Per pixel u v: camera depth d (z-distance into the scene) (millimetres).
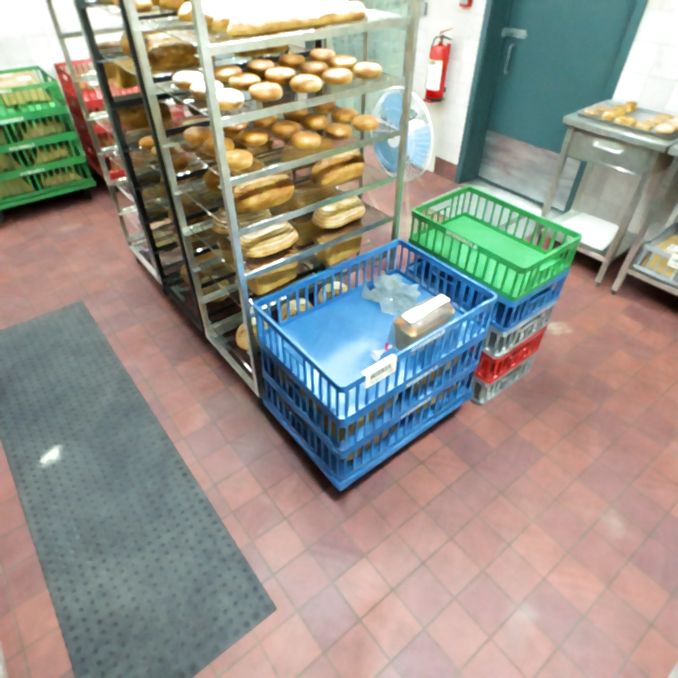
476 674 1507
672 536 1837
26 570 1743
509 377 2331
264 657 1540
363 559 1769
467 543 1813
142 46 1597
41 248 3378
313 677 1500
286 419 2002
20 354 2565
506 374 2268
